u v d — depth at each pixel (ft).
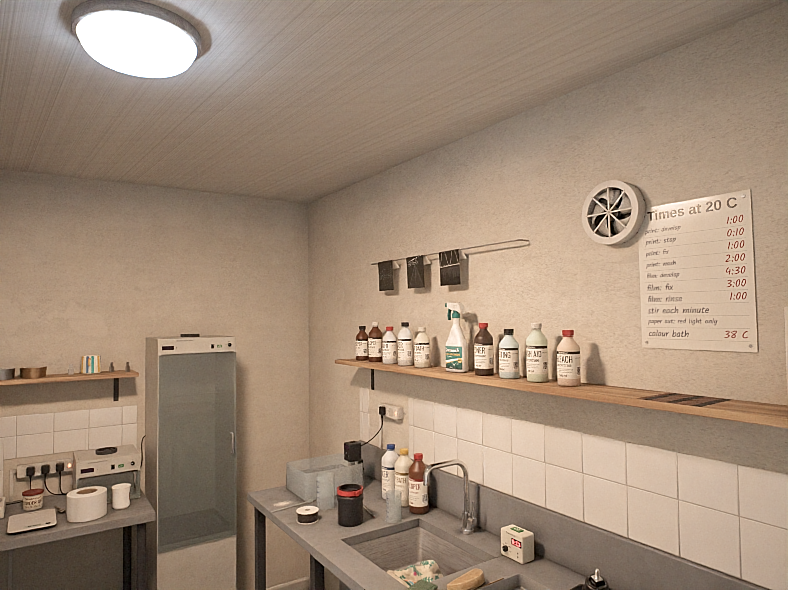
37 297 8.616
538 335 5.677
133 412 9.303
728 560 4.375
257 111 6.238
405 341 7.677
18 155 7.754
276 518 7.204
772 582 4.108
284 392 10.878
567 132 5.820
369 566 5.749
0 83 5.376
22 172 8.579
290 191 10.261
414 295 8.124
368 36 4.590
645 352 5.034
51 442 8.613
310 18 4.298
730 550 4.365
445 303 7.003
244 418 10.399
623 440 5.206
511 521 6.308
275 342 10.822
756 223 4.267
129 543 8.956
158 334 9.606
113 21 4.024
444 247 7.546
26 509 7.865
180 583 8.500
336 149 7.708
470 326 7.069
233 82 5.455
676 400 4.346
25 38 4.522
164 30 4.177
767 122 4.210
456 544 6.481
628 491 5.132
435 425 7.619
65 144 7.302
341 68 5.180
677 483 4.747
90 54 4.397
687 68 4.743
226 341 9.092
